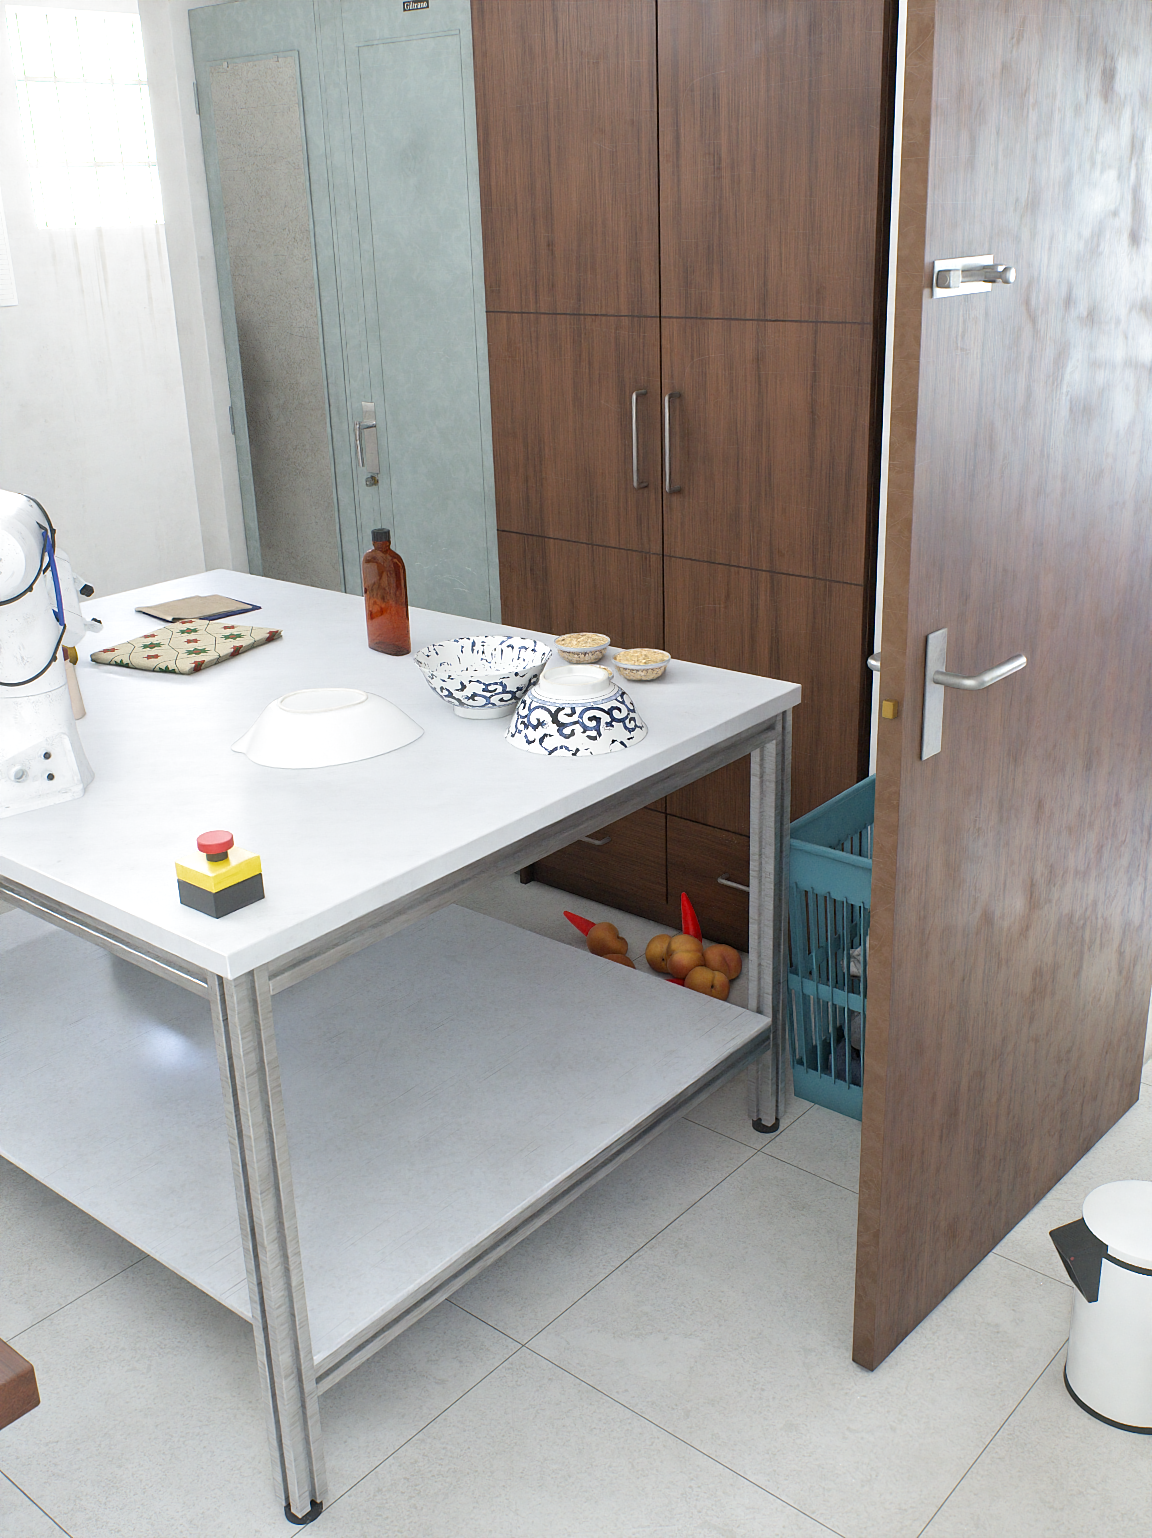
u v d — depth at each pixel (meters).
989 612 1.863
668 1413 2.050
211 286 3.744
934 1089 2.046
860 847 2.965
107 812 1.974
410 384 3.400
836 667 2.851
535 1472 1.963
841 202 2.573
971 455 1.745
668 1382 2.103
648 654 2.435
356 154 3.304
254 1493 1.945
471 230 3.153
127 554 5.007
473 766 2.091
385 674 2.509
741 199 2.696
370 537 3.637
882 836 1.828
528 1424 2.040
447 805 1.960
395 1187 2.151
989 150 1.630
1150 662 2.287
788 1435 2.007
